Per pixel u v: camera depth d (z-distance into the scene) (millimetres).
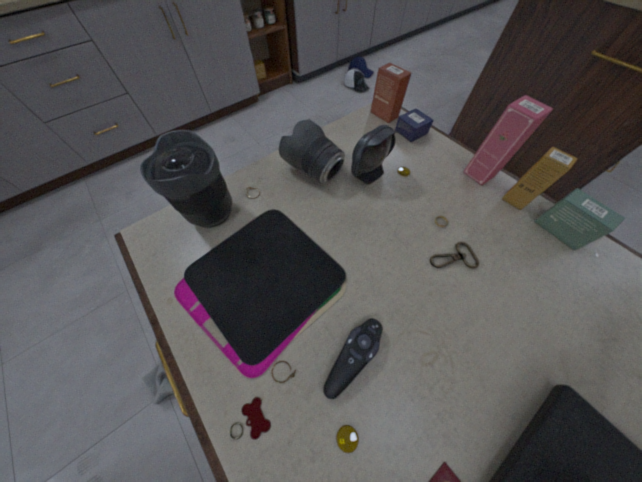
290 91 2263
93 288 1317
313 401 285
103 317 1238
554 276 359
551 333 319
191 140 343
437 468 254
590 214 342
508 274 362
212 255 378
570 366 300
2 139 1317
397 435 268
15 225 1533
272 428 272
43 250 1439
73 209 1592
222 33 1612
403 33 2640
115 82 1449
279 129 1983
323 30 2061
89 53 1303
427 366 302
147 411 1037
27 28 1124
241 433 268
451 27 2942
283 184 456
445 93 2223
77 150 1558
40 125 1374
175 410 1038
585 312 332
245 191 449
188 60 1599
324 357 308
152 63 1495
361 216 417
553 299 342
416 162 482
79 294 1301
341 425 273
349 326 327
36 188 1612
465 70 2427
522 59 1312
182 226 411
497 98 1502
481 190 444
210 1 1464
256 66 2060
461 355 308
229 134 1959
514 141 368
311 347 314
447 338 318
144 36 1391
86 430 1005
